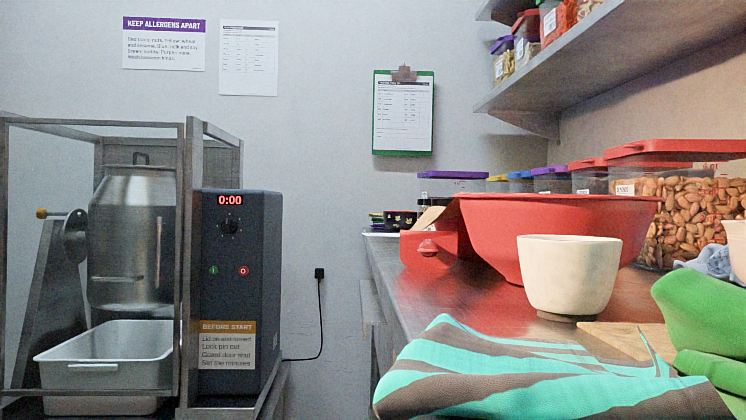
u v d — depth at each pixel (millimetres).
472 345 291
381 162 2102
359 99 2096
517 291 605
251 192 1498
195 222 1433
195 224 1433
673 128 1296
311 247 2097
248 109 2083
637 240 599
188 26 2070
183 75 2073
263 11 2080
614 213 567
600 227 569
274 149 2088
